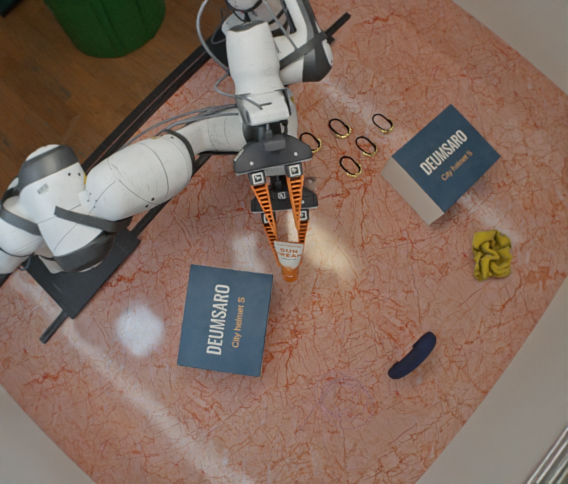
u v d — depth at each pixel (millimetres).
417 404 1325
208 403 1327
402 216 1418
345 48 1514
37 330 1359
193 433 1312
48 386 1331
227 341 1213
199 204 1424
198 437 1311
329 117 1471
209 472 1293
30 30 2398
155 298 1377
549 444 868
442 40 1524
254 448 1306
